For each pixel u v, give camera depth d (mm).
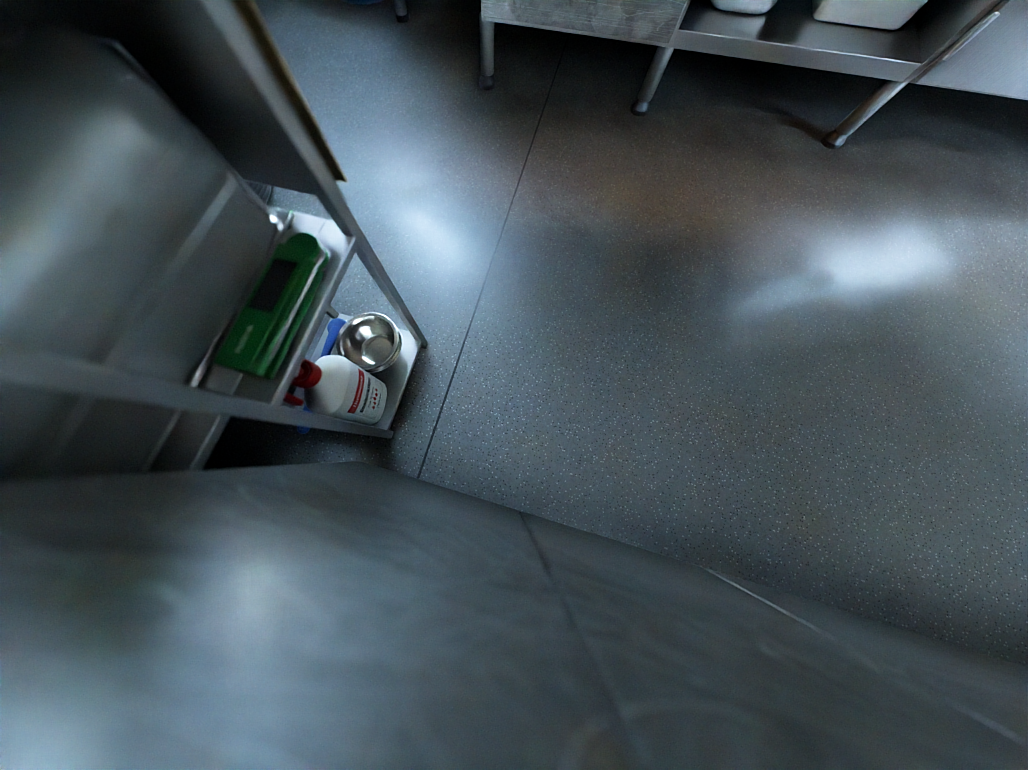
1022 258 647
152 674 65
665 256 669
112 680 62
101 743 52
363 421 492
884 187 708
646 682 114
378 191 739
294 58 889
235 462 563
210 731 58
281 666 76
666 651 142
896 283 637
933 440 546
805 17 628
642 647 139
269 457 564
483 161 759
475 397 588
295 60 886
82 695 58
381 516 218
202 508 149
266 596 100
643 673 119
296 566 123
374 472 387
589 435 562
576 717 87
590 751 78
